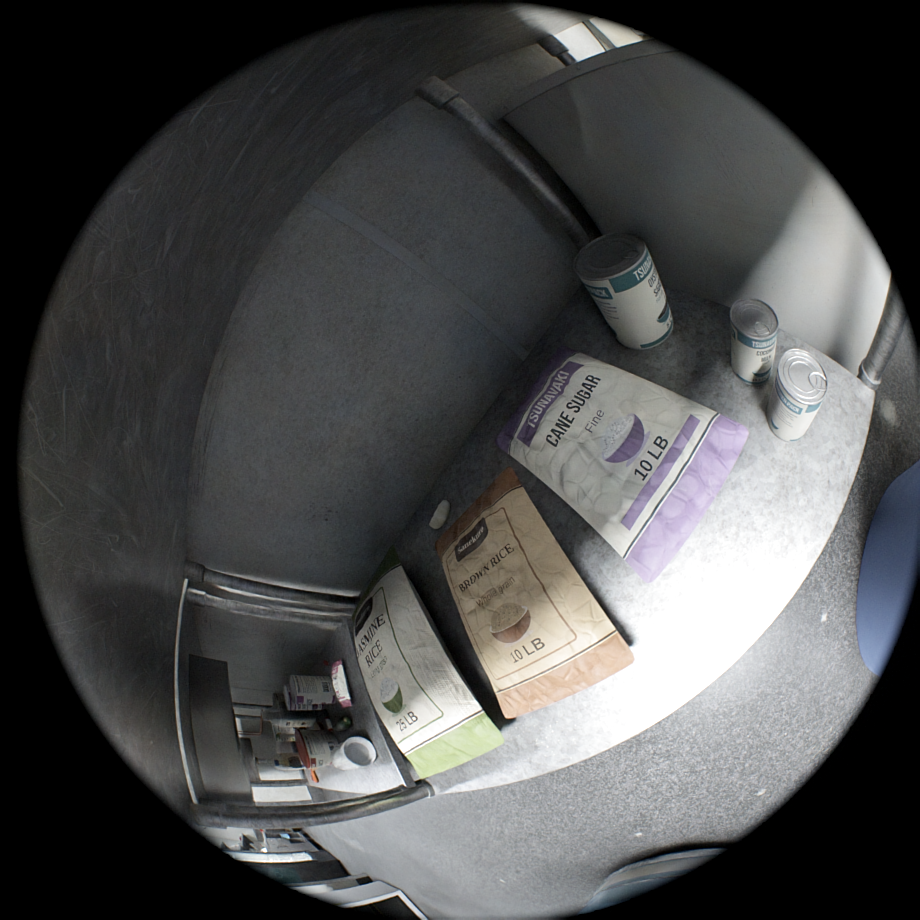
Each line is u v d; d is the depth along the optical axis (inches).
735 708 9.34
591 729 10.75
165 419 8.62
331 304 16.81
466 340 23.54
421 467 29.14
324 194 11.45
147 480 7.67
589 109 6.20
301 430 20.96
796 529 7.18
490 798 18.27
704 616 9.65
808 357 5.52
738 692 9.99
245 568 24.70
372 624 21.27
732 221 7.57
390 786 17.59
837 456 5.66
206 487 18.22
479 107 9.92
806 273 5.21
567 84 4.69
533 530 16.44
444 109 8.63
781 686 7.09
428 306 20.33
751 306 7.98
